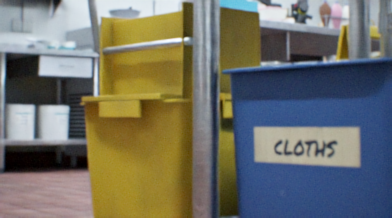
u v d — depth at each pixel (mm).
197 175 1173
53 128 5653
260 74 1110
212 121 1173
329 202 1010
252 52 1431
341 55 1753
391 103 928
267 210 1106
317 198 1027
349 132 979
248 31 1425
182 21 1321
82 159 6492
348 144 981
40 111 5682
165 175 1316
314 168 1030
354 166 973
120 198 1417
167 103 1304
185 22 1323
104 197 1455
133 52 1463
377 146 943
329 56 5527
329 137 1007
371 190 952
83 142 5735
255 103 1120
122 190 1411
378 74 939
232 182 1348
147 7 6931
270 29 4071
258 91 1114
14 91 6123
